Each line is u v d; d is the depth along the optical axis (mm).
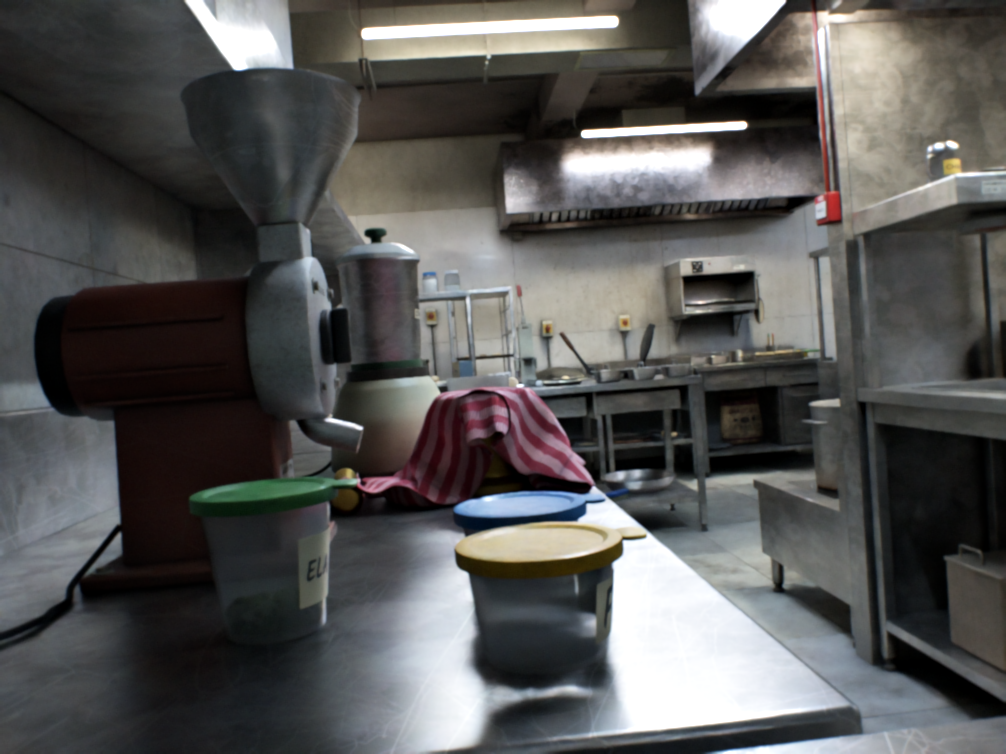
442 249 6709
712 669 412
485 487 994
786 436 6214
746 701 371
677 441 6137
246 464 710
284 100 676
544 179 5907
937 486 2444
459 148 6706
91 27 817
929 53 2423
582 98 5265
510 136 6734
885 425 2429
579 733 353
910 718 2088
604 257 6803
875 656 2436
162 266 1506
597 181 5934
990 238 2364
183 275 1627
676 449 6869
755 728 353
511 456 977
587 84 4997
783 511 3043
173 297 698
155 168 1370
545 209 5910
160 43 870
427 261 6702
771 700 370
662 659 431
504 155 5884
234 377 694
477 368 6743
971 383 2251
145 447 706
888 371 2428
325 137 710
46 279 1054
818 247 6929
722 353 6499
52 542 906
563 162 5914
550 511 535
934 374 2438
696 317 6864
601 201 5938
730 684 392
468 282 6728
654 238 6830
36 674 479
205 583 666
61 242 1105
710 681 397
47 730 397
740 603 3137
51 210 1082
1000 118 2441
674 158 5970
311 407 712
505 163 5885
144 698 431
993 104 2439
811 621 2872
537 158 5901
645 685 399
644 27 3955
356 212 6656
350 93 728
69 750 372
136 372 681
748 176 6011
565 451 981
